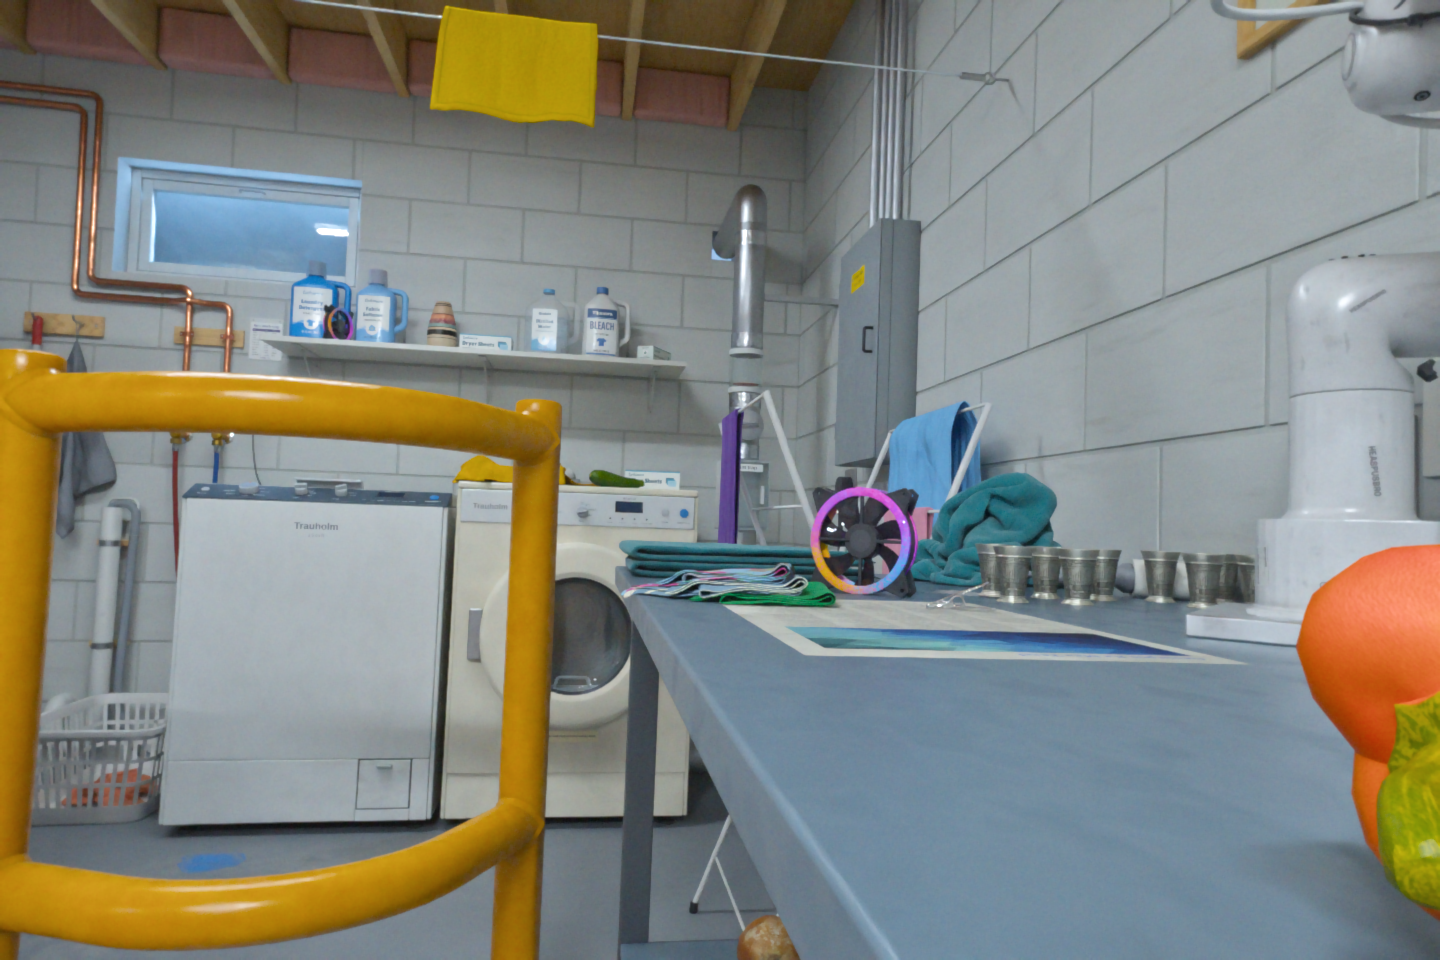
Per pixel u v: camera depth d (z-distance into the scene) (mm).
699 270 3599
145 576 3271
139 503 3213
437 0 3154
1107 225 1495
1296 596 714
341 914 1214
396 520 2610
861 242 2482
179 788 2503
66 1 3240
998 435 1850
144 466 3286
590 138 3560
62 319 3252
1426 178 937
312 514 2579
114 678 3160
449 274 3463
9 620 1253
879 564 2551
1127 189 1445
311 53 3359
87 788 2744
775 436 3615
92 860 2337
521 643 1568
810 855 214
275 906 1181
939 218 2230
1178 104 1331
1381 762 161
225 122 3373
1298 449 744
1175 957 165
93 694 3141
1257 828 242
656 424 3550
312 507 2579
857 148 2951
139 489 3280
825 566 1068
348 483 2701
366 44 3387
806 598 858
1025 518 1355
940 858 209
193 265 3436
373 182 3438
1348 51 629
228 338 3308
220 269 3449
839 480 2830
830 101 3325
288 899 1189
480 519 2639
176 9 3283
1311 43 1094
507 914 1543
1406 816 122
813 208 3510
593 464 3509
